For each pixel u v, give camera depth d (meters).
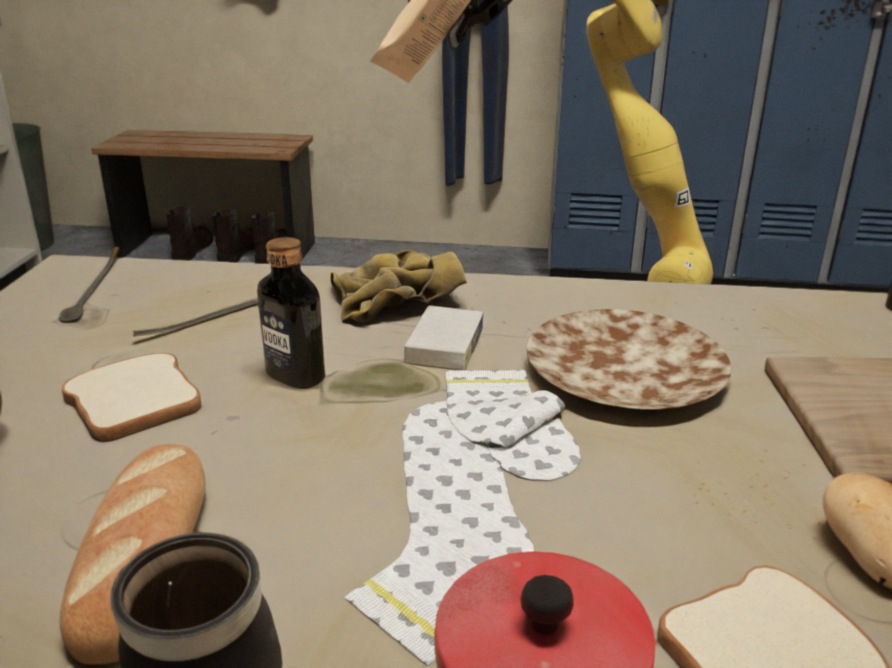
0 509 0.604
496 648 0.343
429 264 0.941
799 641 0.480
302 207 2.939
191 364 0.806
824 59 2.243
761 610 0.502
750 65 2.278
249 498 0.621
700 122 2.370
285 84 2.940
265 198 3.157
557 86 2.819
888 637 0.498
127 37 2.932
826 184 2.403
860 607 0.521
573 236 2.585
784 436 0.698
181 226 2.898
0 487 0.628
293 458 0.667
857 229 2.452
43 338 0.854
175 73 2.972
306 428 0.707
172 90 3.004
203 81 2.973
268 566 0.555
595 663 0.336
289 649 0.491
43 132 3.148
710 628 0.490
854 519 0.541
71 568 0.506
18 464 0.655
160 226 3.273
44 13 2.928
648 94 2.353
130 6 2.878
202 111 3.027
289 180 2.769
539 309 0.924
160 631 0.372
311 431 0.703
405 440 0.688
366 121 2.965
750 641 0.480
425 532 0.584
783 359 0.789
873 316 0.913
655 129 1.281
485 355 0.826
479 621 0.357
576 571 0.385
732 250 2.536
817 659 0.467
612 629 0.353
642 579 0.546
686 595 0.533
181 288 0.971
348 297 0.894
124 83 3.014
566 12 2.298
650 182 1.302
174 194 3.199
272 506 0.613
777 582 0.524
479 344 0.848
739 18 2.225
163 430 0.702
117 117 3.080
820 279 2.541
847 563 0.558
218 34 2.886
